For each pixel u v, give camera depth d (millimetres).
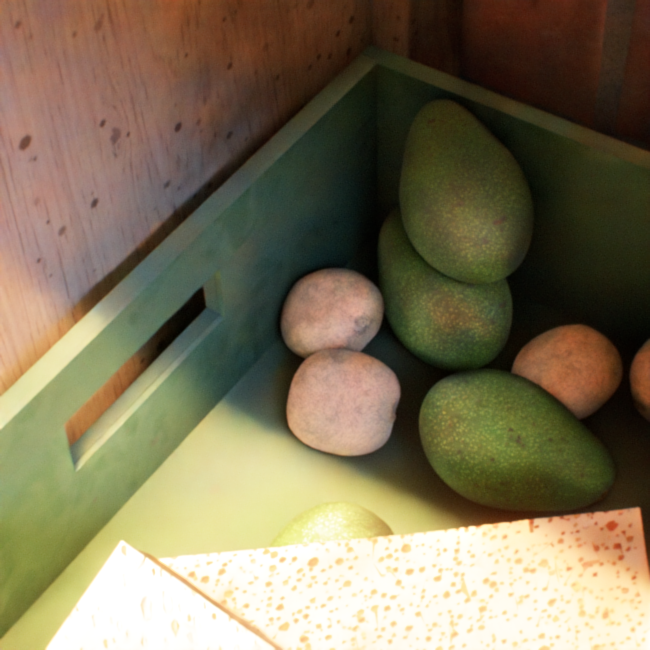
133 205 664
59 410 589
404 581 516
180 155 680
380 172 750
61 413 591
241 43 686
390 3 775
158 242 695
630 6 783
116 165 639
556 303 737
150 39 623
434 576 517
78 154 612
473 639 513
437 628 514
